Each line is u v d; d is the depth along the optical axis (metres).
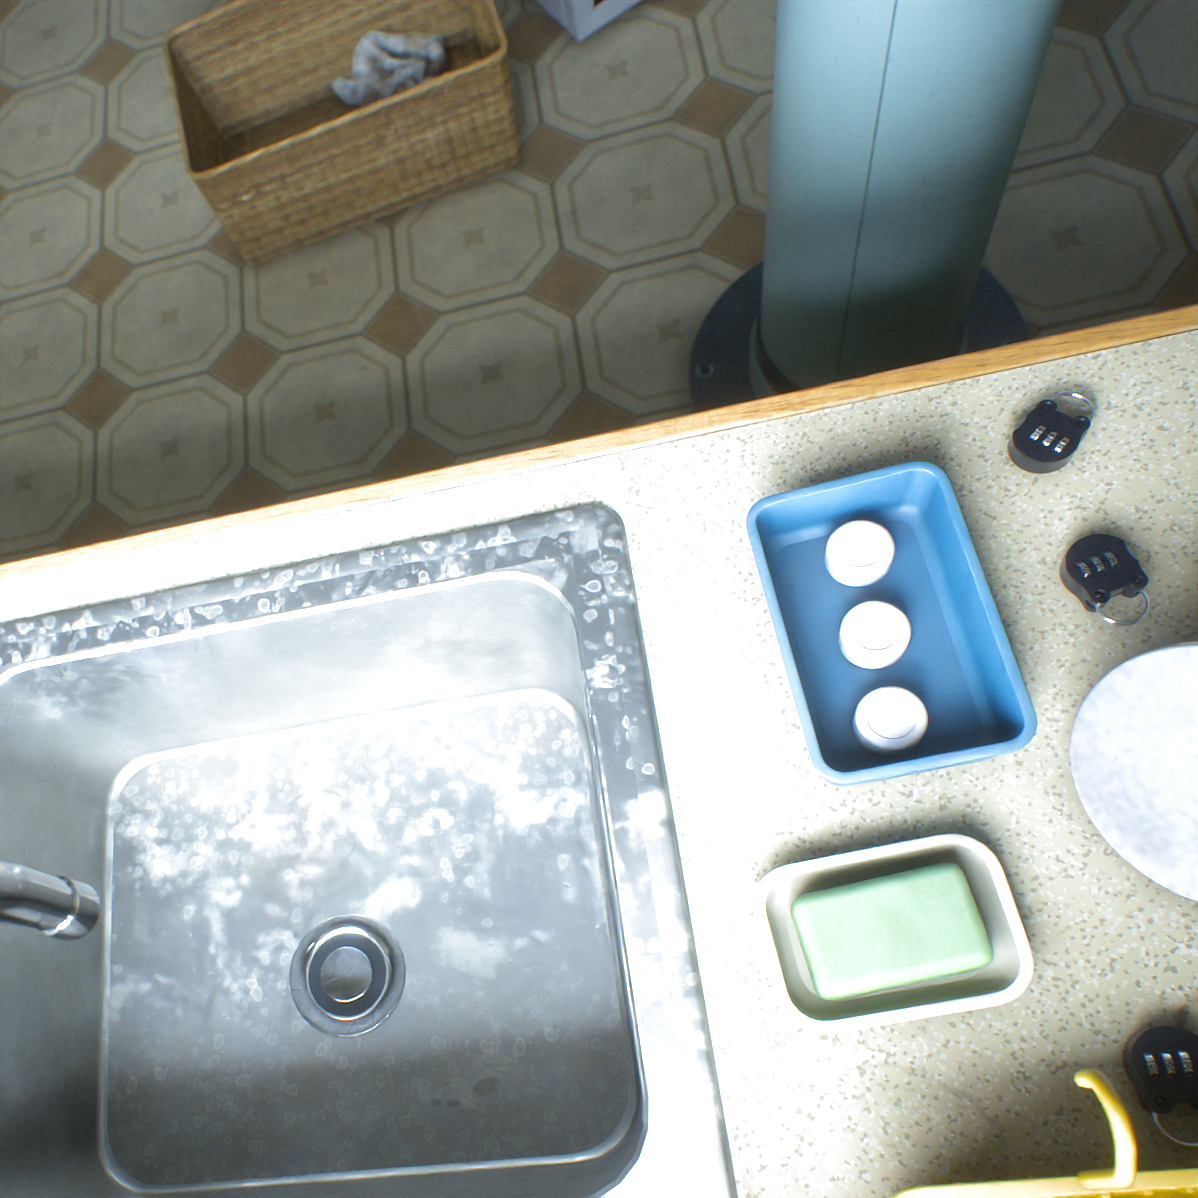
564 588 0.681
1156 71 1.718
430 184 1.981
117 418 2.037
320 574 0.729
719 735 0.628
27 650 0.772
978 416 0.651
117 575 0.777
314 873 0.847
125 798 0.912
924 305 1.344
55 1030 0.796
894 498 0.631
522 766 0.832
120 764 0.912
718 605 0.654
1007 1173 0.523
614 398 1.776
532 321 1.868
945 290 1.333
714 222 1.839
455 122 2.053
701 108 1.924
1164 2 1.755
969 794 0.583
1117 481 0.617
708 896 0.601
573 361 1.820
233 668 0.789
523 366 1.842
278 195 2.063
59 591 0.785
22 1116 0.746
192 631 0.742
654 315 1.809
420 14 2.056
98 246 2.201
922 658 0.609
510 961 0.786
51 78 2.413
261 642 0.757
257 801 0.880
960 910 0.538
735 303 1.722
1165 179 1.654
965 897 0.540
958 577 0.600
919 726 0.581
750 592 0.652
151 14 2.397
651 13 2.026
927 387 0.665
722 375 1.686
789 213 1.289
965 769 0.588
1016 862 0.567
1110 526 0.610
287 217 1.981
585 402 1.788
